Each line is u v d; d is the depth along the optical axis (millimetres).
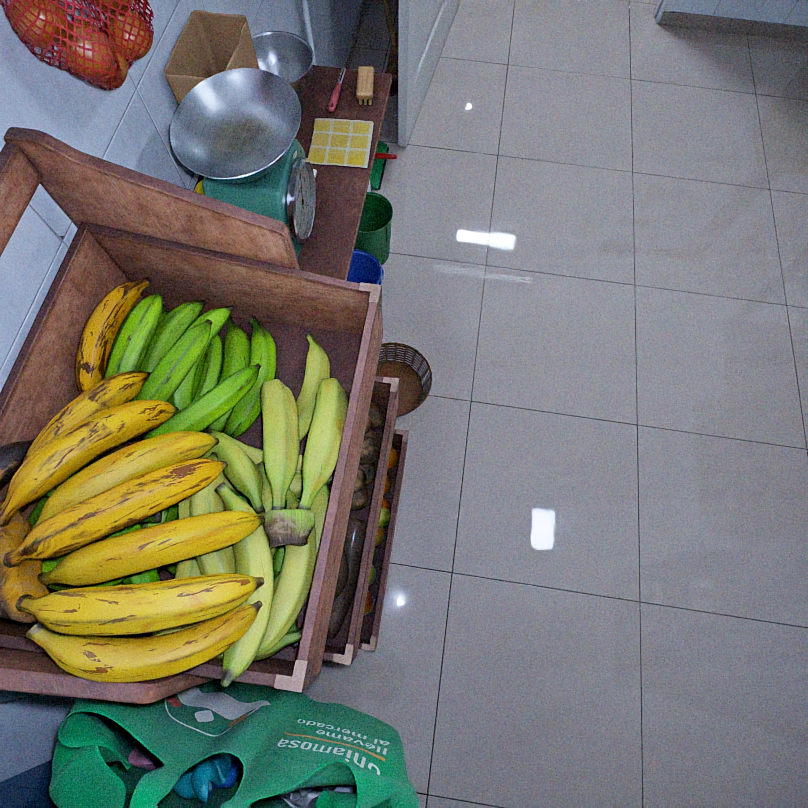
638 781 1468
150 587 532
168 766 591
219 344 928
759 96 2491
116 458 640
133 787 839
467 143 2352
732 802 1452
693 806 1448
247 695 951
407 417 1863
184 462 628
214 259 817
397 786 684
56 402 782
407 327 1998
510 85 2494
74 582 570
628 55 2585
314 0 1884
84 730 651
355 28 2539
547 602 1641
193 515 680
